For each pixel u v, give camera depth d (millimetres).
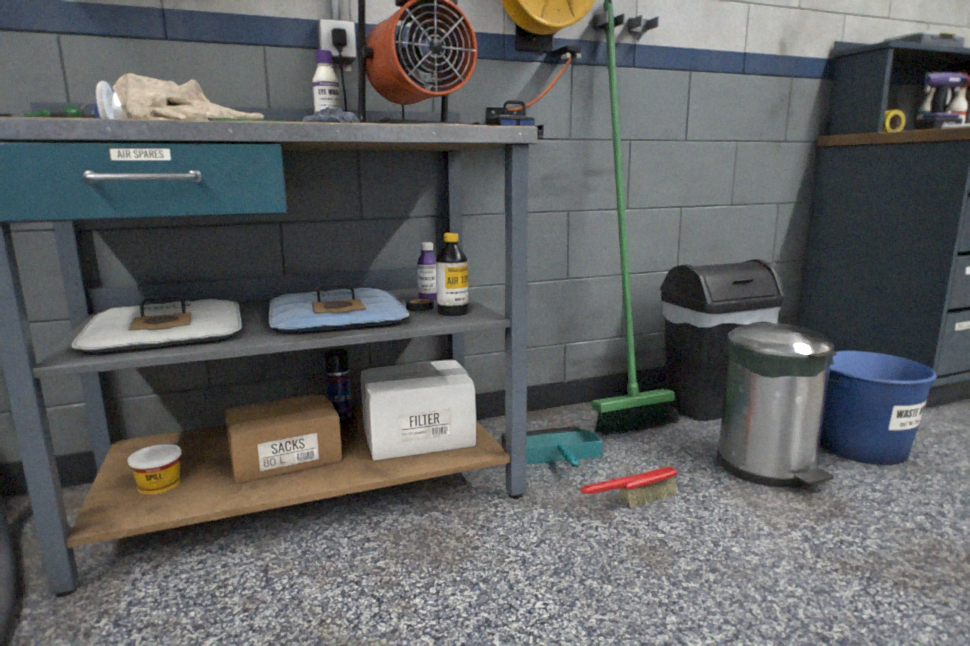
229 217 1584
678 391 2024
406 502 1490
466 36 1365
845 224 2165
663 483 1518
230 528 1388
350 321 1308
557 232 1940
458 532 1364
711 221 2151
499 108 1776
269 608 1132
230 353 1181
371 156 1679
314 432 1403
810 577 1203
